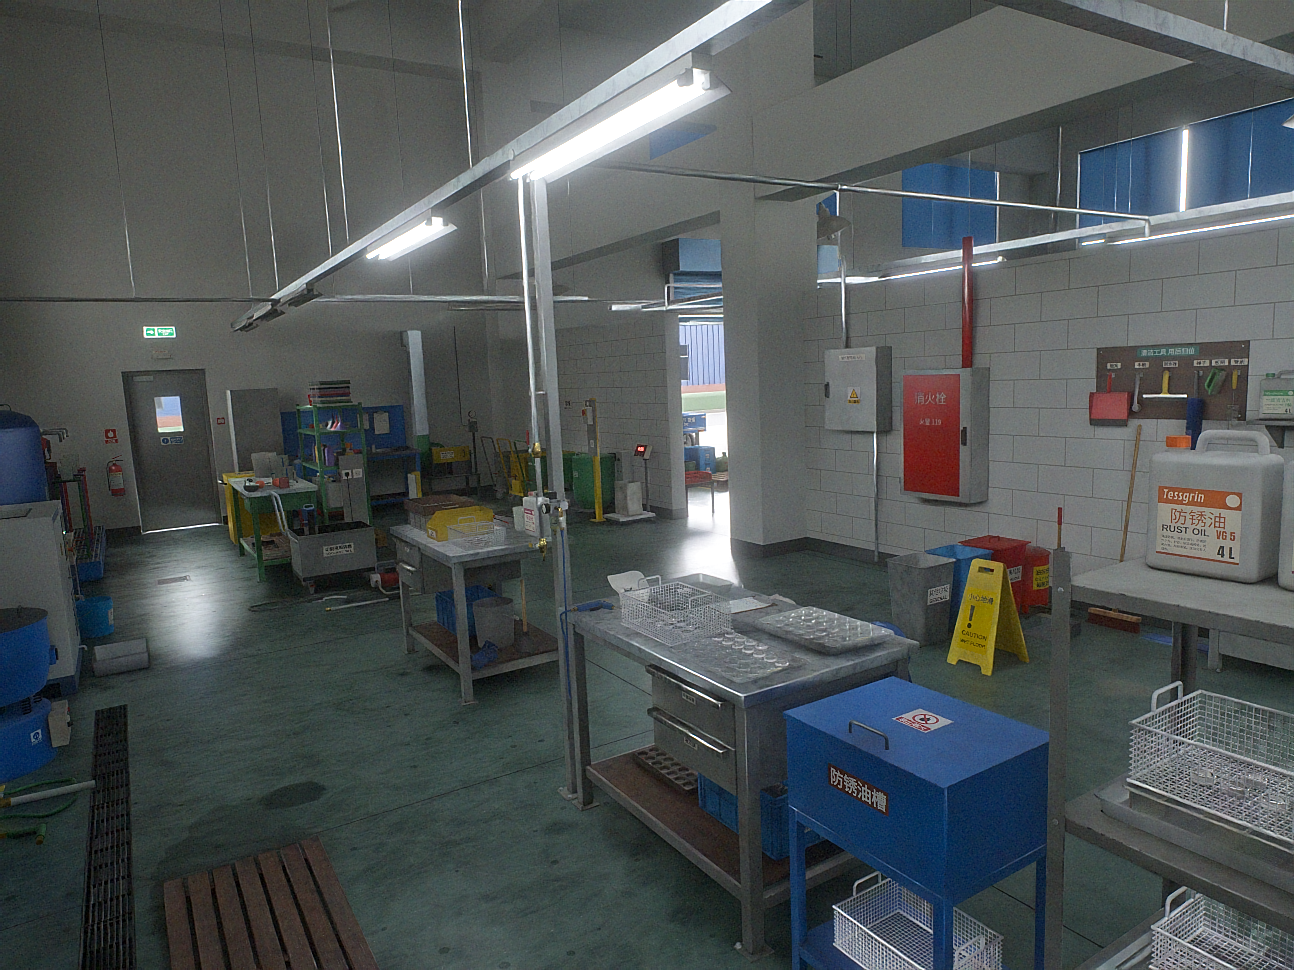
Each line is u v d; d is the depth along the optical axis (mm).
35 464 5934
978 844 1938
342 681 5140
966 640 4887
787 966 2524
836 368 7312
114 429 10602
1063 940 2579
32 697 4361
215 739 4371
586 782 3496
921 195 4397
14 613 4191
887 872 2032
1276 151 15751
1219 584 1502
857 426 7179
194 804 3690
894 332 6971
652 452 10369
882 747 2053
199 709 4795
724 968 2528
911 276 6747
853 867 2786
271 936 2705
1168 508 1586
